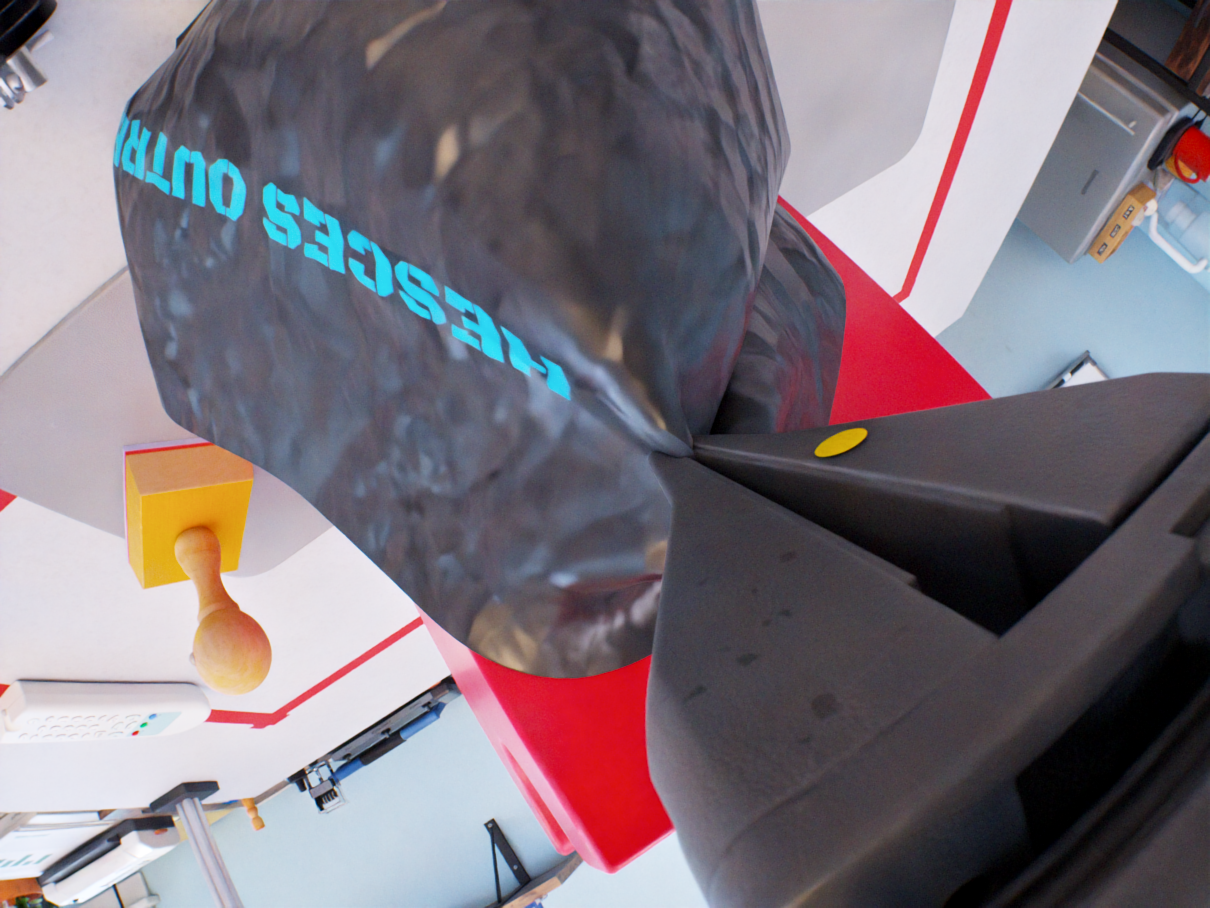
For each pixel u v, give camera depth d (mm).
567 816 128
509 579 134
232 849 1231
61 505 238
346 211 112
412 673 709
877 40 319
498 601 137
